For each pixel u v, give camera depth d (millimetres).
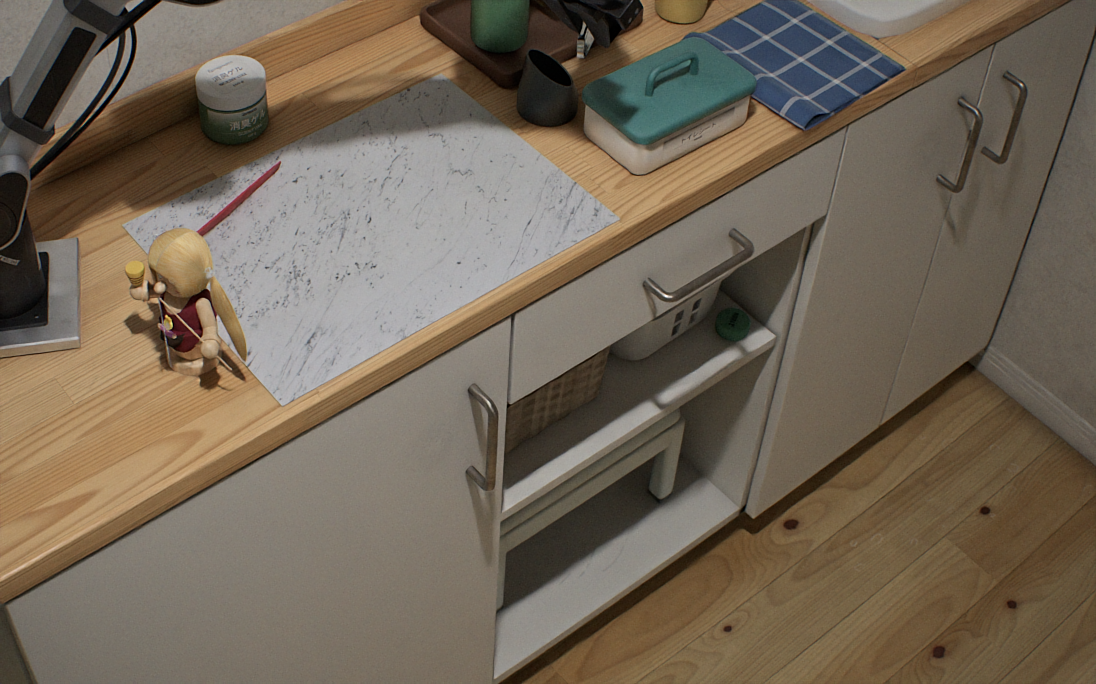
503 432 1511
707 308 1854
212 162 1470
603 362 1729
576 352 1512
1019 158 1993
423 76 1575
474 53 1572
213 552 1306
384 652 1626
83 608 1228
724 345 1846
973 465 2293
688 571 2142
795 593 2123
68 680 1273
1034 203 2133
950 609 2111
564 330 1472
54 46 1129
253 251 1387
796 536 2190
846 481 2262
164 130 1501
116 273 1363
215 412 1259
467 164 1481
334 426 1314
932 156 1799
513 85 1564
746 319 1855
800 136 1548
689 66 1514
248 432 1246
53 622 1212
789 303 1821
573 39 1620
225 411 1260
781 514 2216
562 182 1469
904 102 1665
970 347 2309
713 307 1889
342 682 1604
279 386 1280
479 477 1499
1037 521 2223
